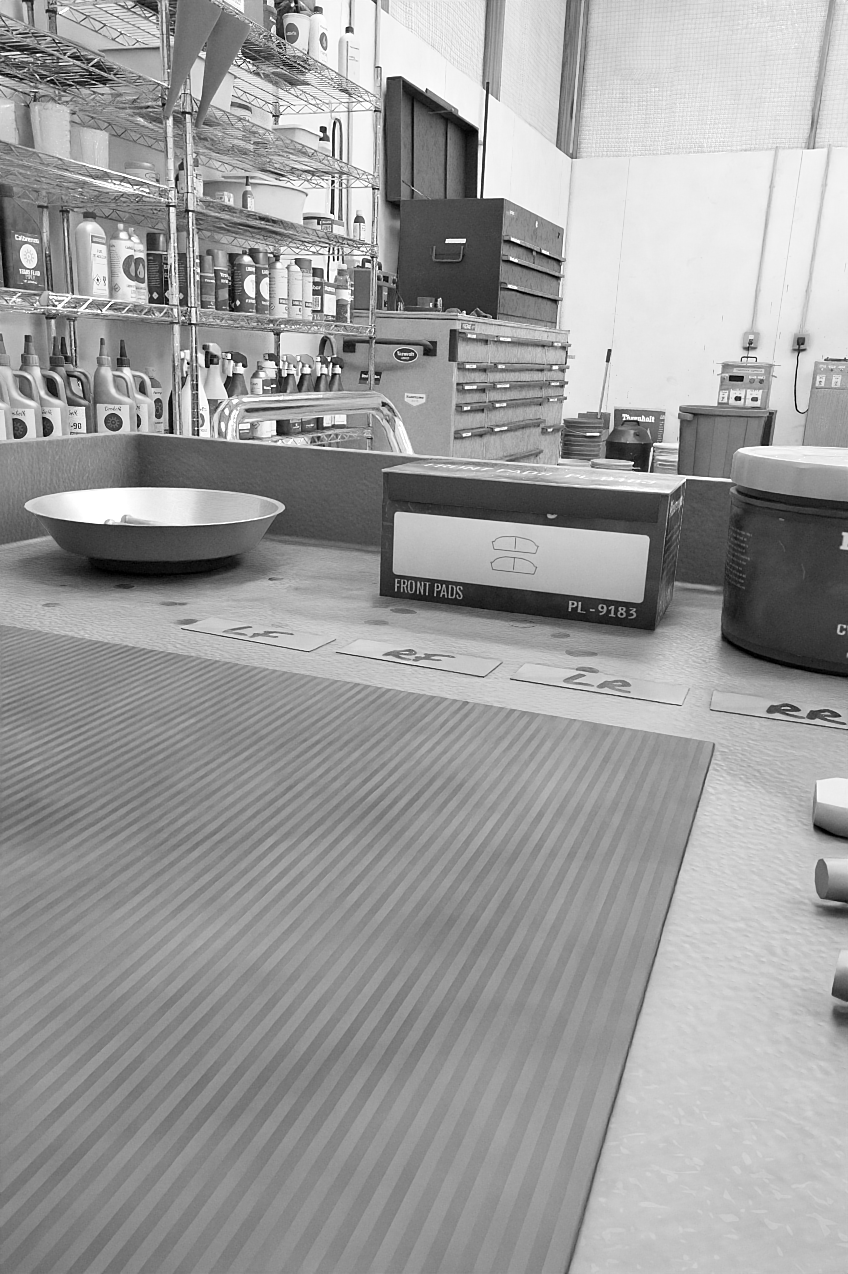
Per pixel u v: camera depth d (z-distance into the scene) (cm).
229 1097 17.4
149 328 335.1
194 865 25.0
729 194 737.0
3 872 24.4
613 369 796.9
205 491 66.8
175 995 20.0
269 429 329.2
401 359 415.8
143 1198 15.3
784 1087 18.7
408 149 492.2
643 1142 17.2
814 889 25.7
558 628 49.7
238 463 69.9
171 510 66.5
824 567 42.6
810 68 711.4
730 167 732.7
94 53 237.1
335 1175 15.9
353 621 49.4
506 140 630.7
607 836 27.4
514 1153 16.4
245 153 339.2
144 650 42.3
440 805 28.9
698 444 603.4
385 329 415.4
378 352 418.9
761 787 31.8
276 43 297.0
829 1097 18.5
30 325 286.9
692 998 21.1
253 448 69.2
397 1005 20.0
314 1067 18.2
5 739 32.4
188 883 24.2
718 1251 15.2
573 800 29.6
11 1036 18.7
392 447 117.6
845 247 717.3
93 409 278.8
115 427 265.4
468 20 579.8
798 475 42.4
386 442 427.2
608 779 31.2
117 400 263.7
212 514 66.2
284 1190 15.6
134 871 24.6
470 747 33.3
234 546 57.3
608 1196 16.1
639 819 28.5
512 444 496.8
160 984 20.3
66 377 248.1
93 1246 14.5
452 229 468.0
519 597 52.0
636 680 41.8
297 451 68.0
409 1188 15.7
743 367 687.0
